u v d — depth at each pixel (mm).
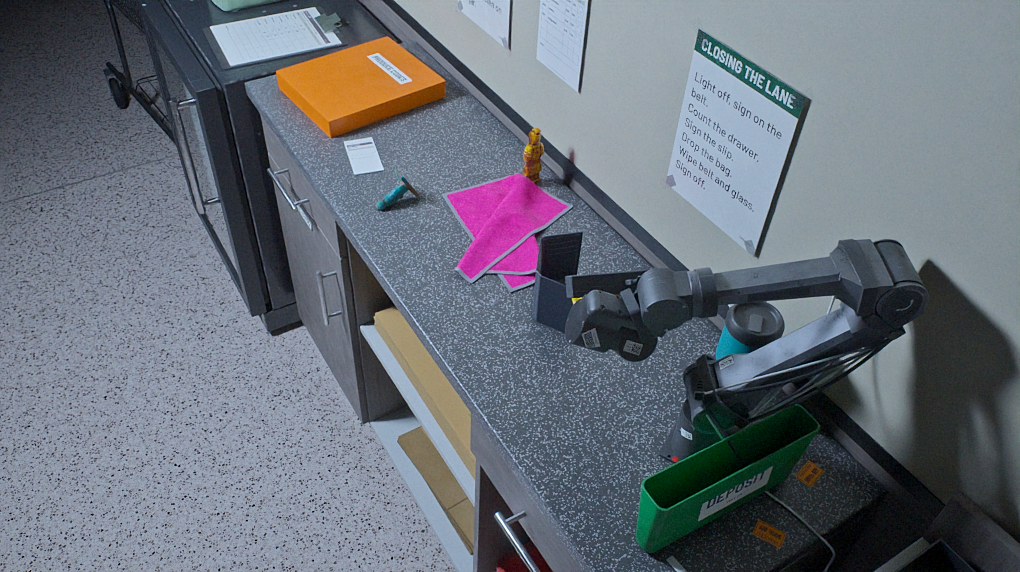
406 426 2179
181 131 1998
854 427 1208
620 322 1005
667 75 1307
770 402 1291
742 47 1149
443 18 1924
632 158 1465
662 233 1464
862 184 1051
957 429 1052
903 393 1110
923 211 987
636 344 1037
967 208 936
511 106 1785
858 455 1221
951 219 958
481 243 1516
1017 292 917
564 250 1425
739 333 1165
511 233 1549
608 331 1012
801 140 1114
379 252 1508
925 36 909
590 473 1186
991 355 973
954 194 944
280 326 2528
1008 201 890
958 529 1049
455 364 1323
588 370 1324
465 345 1353
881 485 1189
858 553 1295
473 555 1734
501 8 1666
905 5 917
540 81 1646
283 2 2254
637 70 1368
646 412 1268
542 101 1665
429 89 1854
